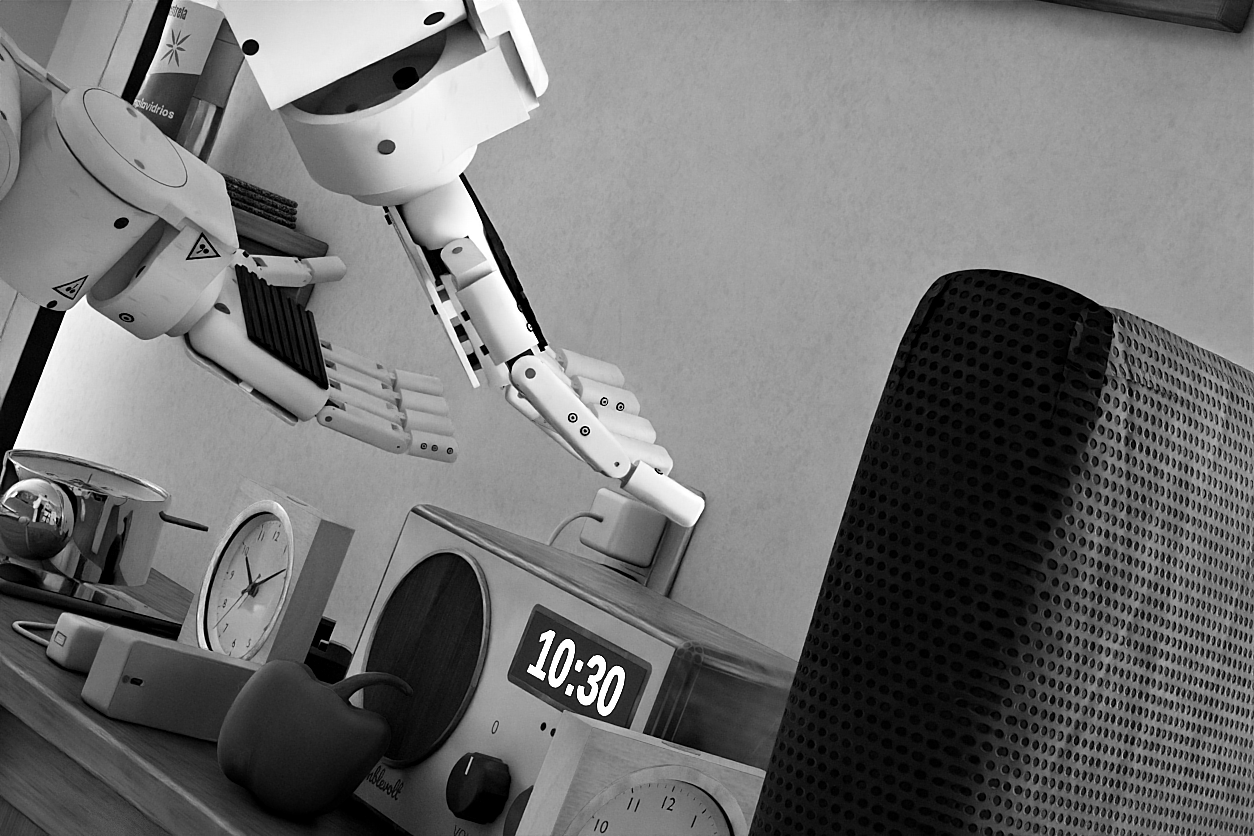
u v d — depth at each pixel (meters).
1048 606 0.560
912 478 0.563
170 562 2.457
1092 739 0.577
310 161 1.141
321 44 1.089
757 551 1.906
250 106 2.578
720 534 1.939
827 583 0.572
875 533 0.565
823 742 0.559
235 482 2.416
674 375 2.023
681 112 2.104
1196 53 1.740
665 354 2.038
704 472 1.969
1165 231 1.718
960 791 0.552
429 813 1.593
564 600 1.554
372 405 1.780
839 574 0.569
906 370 0.574
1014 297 0.567
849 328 1.902
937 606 0.555
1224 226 1.685
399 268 2.323
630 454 1.235
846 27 1.992
